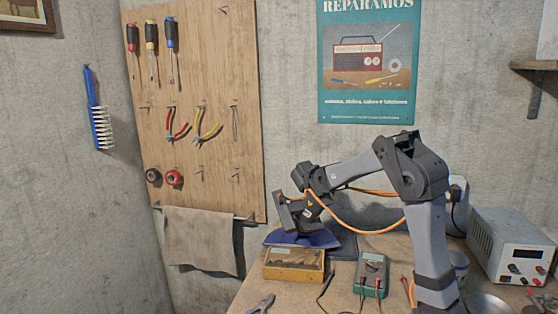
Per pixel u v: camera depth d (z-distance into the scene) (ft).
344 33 2.727
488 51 2.413
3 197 2.234
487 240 2.325
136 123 3.762
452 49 2.497
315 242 2.972
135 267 3.792
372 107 2.848
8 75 2.235
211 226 3.537
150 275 4.093
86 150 3.024
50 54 2.574
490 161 2.659
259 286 2.398
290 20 2.845
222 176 3.529
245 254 3.853
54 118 2.653
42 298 2.552
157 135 3.647
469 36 2.426
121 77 3.462
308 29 2.821
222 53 3.088
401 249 2.776
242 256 3.878
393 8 2.539
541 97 2.383
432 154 1.573
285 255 2.593
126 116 3.581
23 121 2.373
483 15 2.348
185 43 3.178
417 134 1.666
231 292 4.145
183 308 4.587
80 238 2.966
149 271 4.072
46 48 2.532
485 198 2.766
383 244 2.880
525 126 2.485
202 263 3.736
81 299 2.968
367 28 2.654
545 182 2.558
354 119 2.934
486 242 2.337
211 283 4.211
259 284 2.422
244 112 3.208
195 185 3.690
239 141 3.327
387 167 1.593
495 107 2.520
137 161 3.808
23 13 2.295
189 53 3.199
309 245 2.933
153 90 3.476
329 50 2.813
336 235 3.026
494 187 2.712
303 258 2.537
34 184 2.485
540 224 2.671
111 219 3.387
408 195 1.489
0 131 2.199
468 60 2.482
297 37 2.874
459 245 2.757
